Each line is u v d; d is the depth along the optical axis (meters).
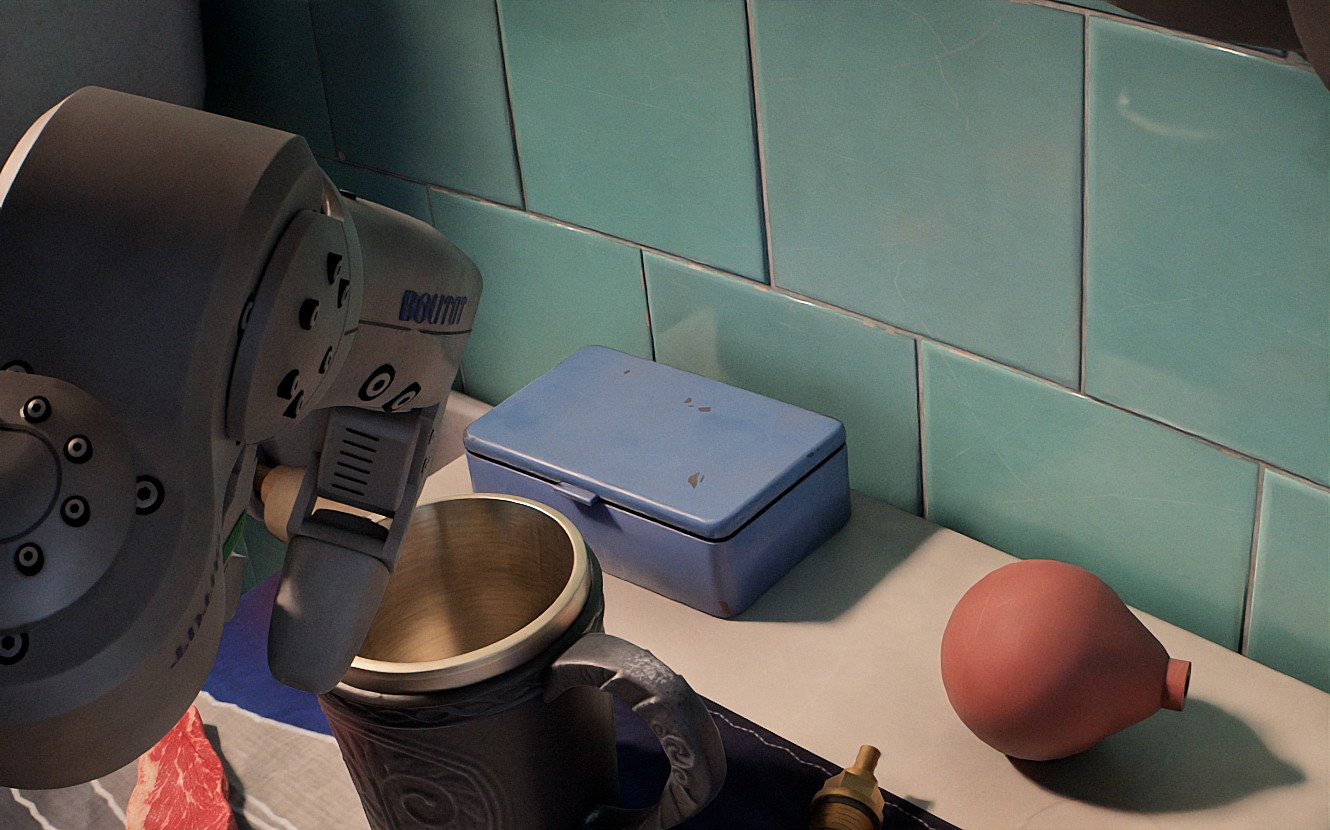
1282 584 0.651
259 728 0.666
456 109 0.792
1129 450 0.662
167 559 0.223
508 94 0.764
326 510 0.404
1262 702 0.648
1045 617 0.586
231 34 0.872
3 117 0.771
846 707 0.657
